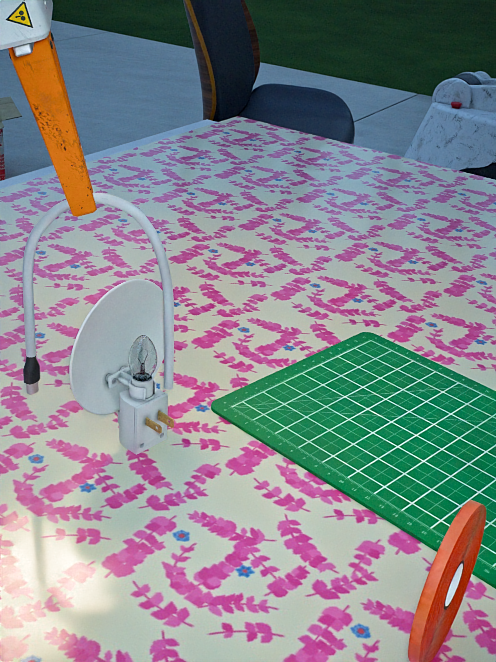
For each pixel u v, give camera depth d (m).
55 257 1.027
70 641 0.541
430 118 3.537
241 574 0.601
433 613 0.503
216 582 0.593
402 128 4.625
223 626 0.560
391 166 1.420
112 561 0.603
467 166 3.429
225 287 0.989
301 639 0.555
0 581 0.580
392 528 0.653
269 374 0.832
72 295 0.946
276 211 1.208
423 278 1.048
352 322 0.936
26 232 1.085
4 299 0.927
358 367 0.849
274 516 0.655
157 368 0.747
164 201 1.212
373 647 0.554
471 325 0.950
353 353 0.872
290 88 2.959
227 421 0.759
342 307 0.966
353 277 1.037
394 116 4.829
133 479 0.682
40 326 0.882
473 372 0.862
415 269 1.069
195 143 1.456
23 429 0.729
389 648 0.554
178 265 1.032
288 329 0.913
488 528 0.656
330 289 1.004
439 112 3.504
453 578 0.548
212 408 0.770
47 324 0.887
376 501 0.674
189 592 0.583
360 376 0.834
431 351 0.893
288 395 0.796
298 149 1.466
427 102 5.159
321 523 0.652
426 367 0.858
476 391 0.825
